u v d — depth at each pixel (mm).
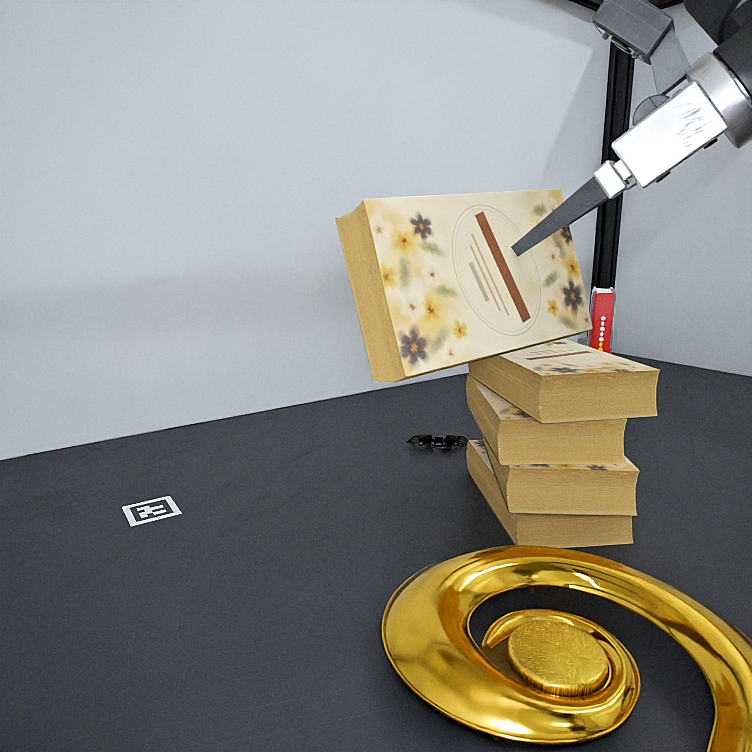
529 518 492
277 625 401
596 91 1237
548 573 407
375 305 344
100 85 690
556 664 318
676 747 301
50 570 467
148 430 807
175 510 573
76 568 470
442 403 949
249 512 569
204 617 409
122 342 763
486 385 582
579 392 463
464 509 575
